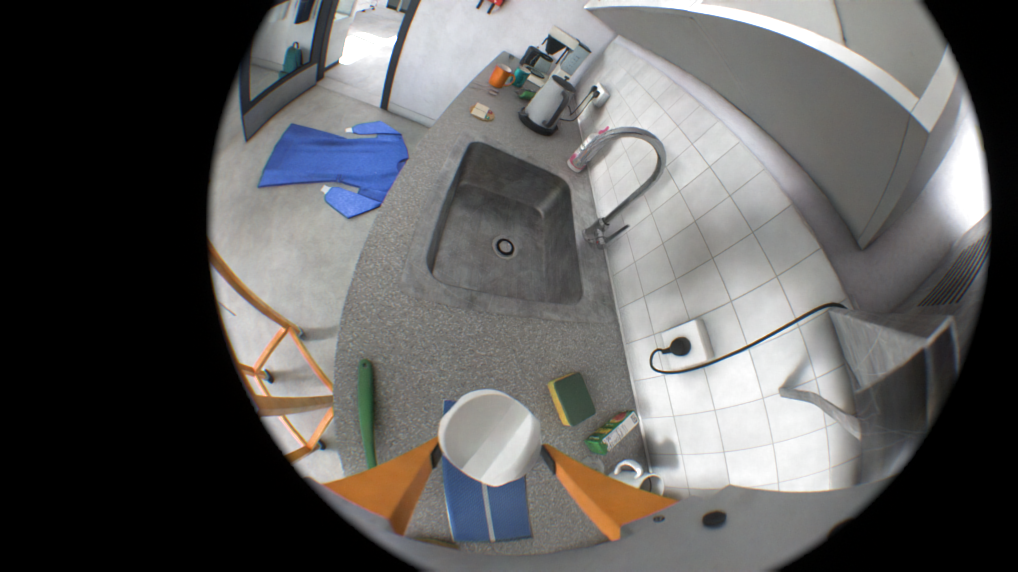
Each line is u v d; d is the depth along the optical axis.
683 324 0.403
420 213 0.385
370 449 0.090
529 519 0.148
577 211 0.744
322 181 0.720
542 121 0.846
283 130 0.461
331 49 0.731
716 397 0.323
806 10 0.178
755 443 0.220
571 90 0.791
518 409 0.114
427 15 0.890
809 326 0.250
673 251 0.525
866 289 0.191
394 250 0.311
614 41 1.311
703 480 0.238
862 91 0.071
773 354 0.281
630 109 0.864
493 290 0.575
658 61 0.835
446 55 1.184
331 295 0.578
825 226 0.281
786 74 0.162
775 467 0.163
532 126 0.844
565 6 1.122
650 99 0.779
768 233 0.361
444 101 1.461
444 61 1.214
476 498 0.140
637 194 0.582
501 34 1.190
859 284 0.205
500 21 1.113
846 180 0.176
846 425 0.061
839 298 0.223
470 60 1.276
